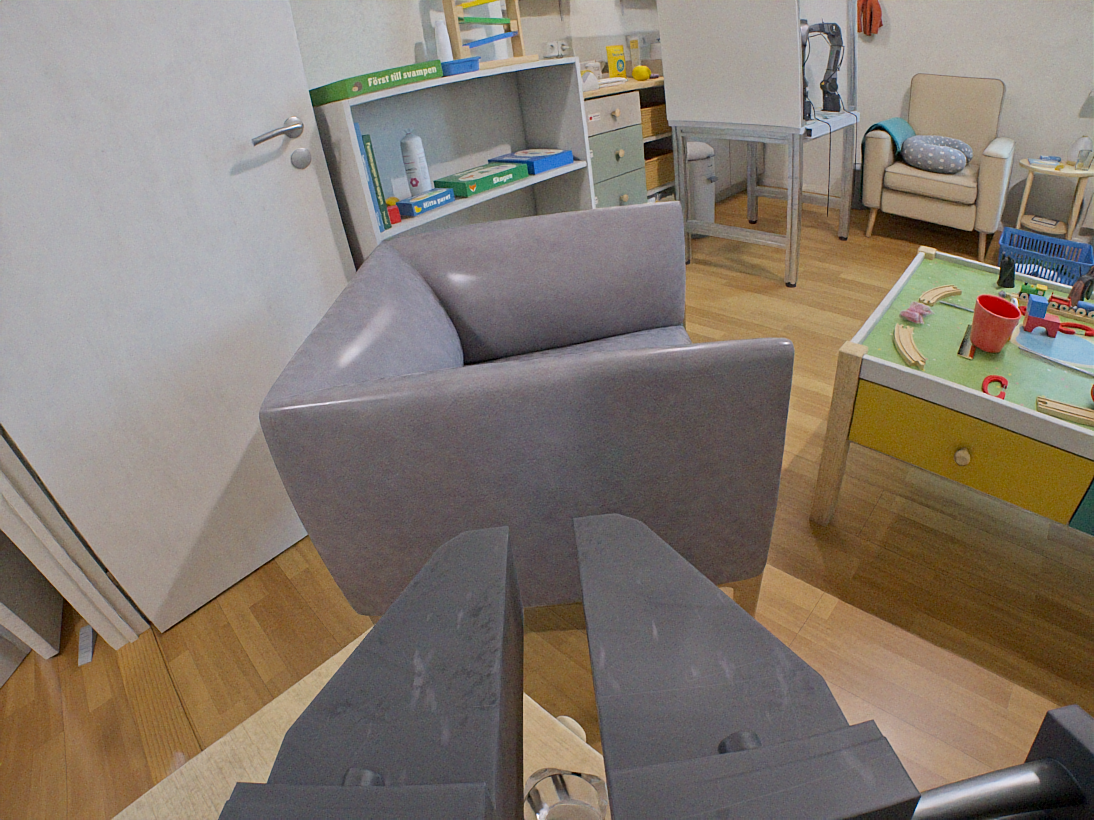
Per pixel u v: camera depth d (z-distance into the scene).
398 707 0.081
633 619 0.095
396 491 0.749
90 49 0.790
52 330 0.900
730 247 2.925
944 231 2.897
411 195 1.508
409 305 1.030
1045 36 2.244
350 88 1.126
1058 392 0.884
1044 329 1.073
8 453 0.928
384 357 0.880
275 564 1.446
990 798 0.055
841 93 2.493
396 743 0.074
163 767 0.945
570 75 1.579
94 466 1.037
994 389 0.925
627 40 3.096
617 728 0.073
